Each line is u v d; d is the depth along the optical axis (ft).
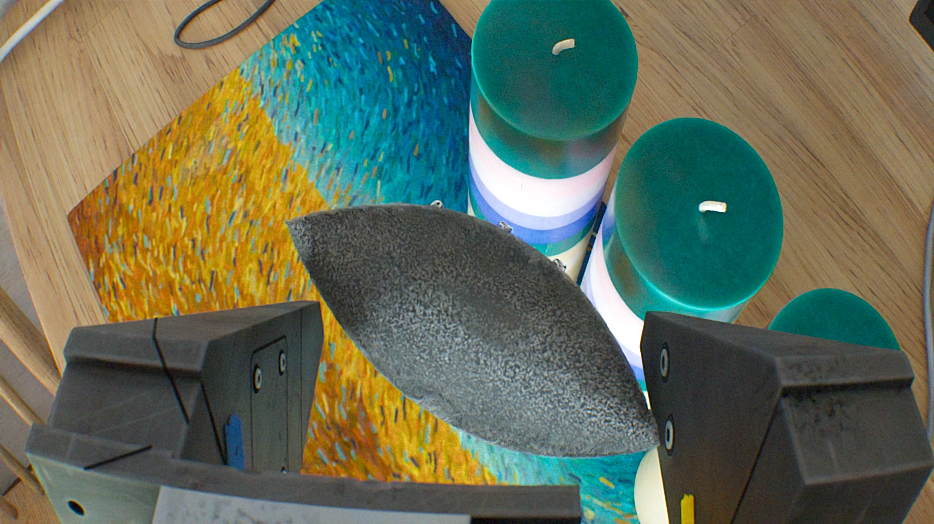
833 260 1.604
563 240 1.151
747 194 0.898
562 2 0.987
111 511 0.302
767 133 1.711
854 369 0.359
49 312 1.470
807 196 1.658
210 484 0.292
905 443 0.332
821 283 1.583
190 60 1.714
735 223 0.883
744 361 0.407
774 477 0.355
